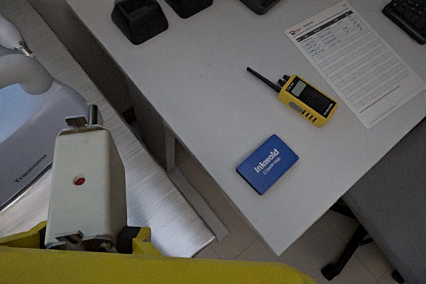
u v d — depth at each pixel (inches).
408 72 28.45
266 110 25.33
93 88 18.54
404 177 36.34
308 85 25.05
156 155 48.29
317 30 28.85
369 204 34.90
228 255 48.62
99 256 4.60
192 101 24.79
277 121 25.11
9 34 17.79
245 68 26.49
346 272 49.92
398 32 30.09
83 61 34.75
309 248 50.51
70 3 26.60
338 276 49.55
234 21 28.09
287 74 26.81
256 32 27.97
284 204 22.82
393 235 33.99
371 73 27.89
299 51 27.83
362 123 26.01
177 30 26.99
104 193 6.04
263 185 22.44
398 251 33.66
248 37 27.66
